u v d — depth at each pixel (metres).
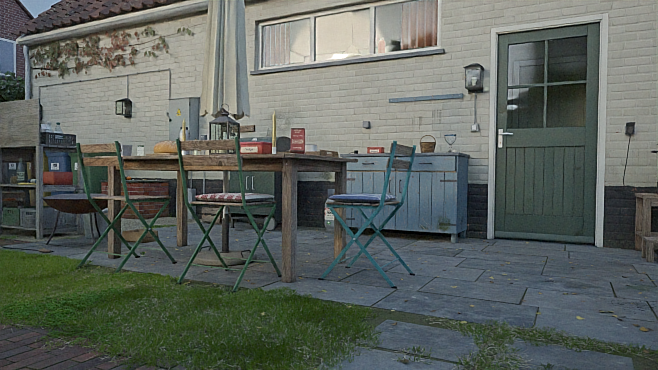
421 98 4.888
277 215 5.118
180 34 6.499
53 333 1.745
